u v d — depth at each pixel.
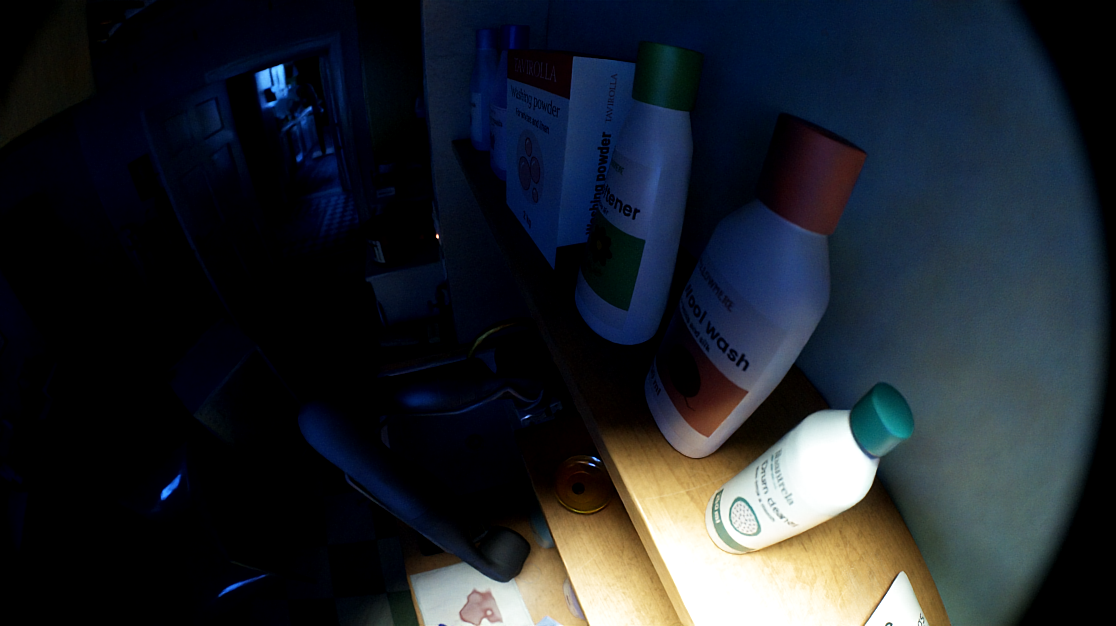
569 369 0.310
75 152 1.006
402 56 1.650
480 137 0.709
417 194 1.746
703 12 0.294
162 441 1.560
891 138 0.161
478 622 0.648
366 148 2.579
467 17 0.606
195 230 1.606
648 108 0.211
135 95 1.220
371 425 1.973
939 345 0.153
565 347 0.328
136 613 0.583
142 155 1.577
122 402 1.664
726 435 0.214
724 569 0.177
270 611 1.031
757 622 0.143
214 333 1.338
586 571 0.414
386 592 1.273
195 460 0.968
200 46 1.341
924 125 0.126
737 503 0.170
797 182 0.119
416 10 1.476
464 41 0.646
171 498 0.871
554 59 0.278
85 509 0.665
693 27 0.320
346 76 2.102
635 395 0.290
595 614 0.365
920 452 0.165
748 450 0.247
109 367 1.584
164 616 0.474
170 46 1.174
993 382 0.098
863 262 0.221
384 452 0.438
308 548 1.359
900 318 0.190
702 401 0.207
